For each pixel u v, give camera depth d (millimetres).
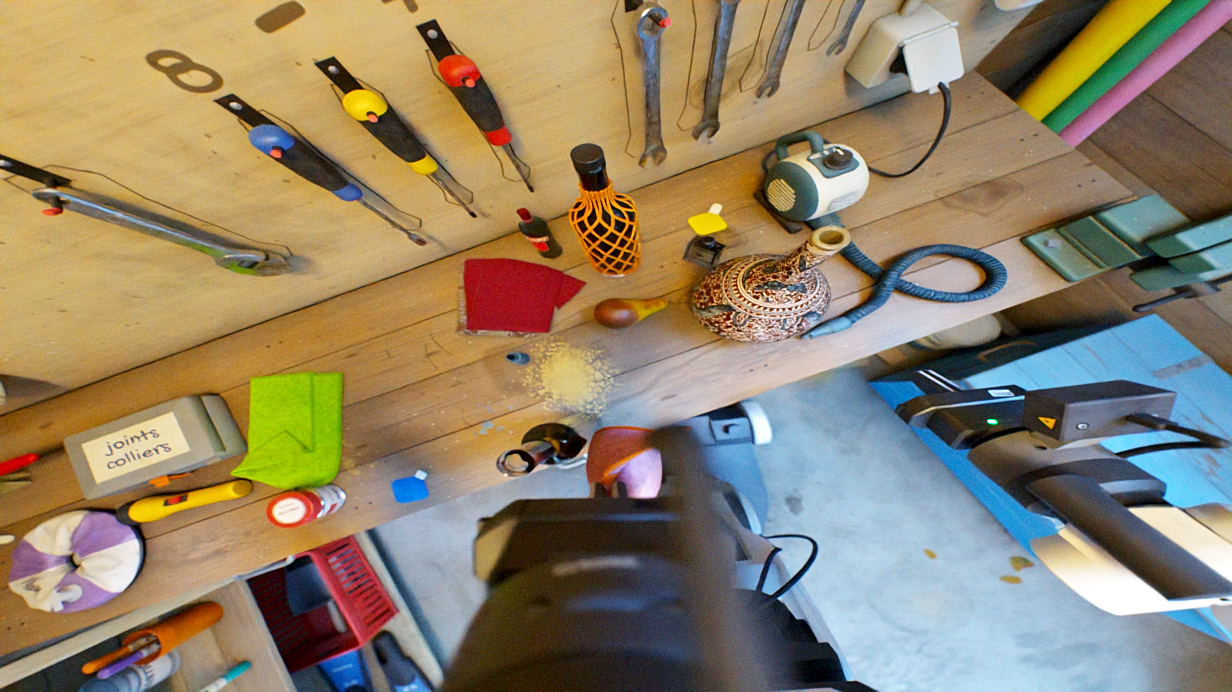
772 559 517
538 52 371
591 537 164
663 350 619
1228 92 689
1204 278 487
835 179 512
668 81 463
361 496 614
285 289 615
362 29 303
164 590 611
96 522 615
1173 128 768
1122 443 853
